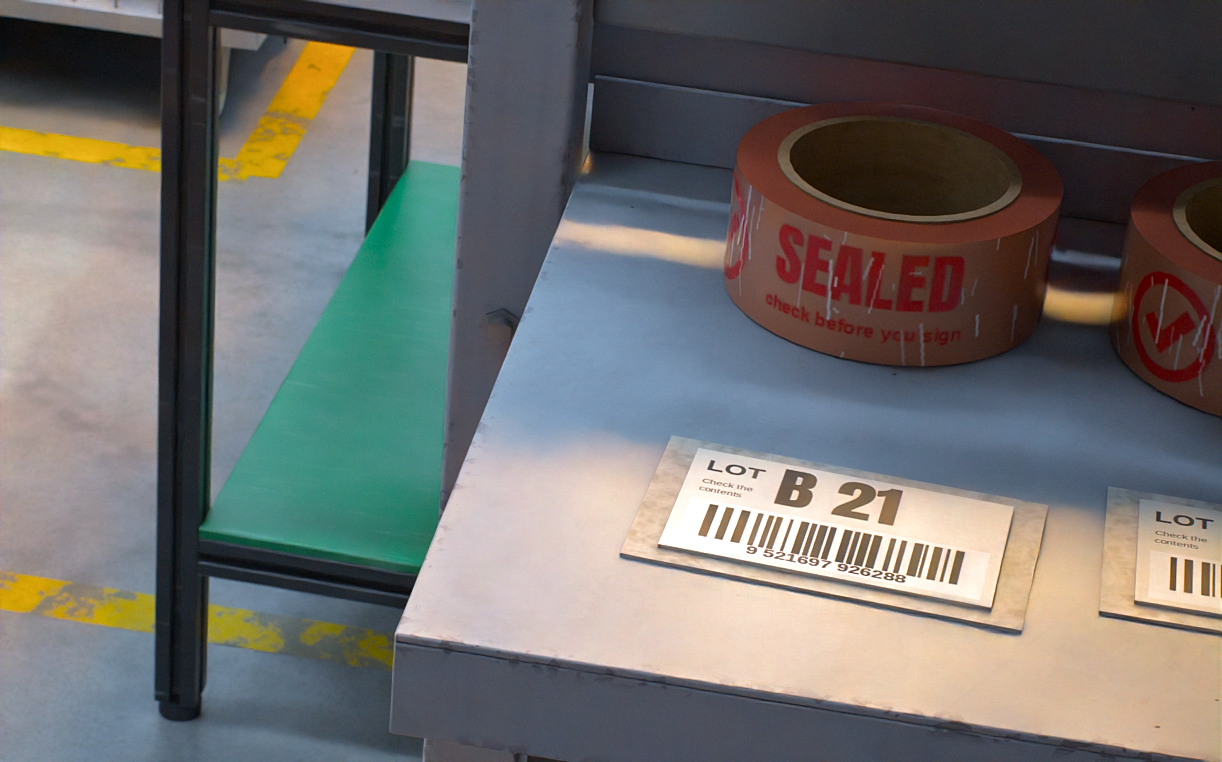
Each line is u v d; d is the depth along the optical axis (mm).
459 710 893
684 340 1050
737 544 935
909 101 1150
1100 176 1148
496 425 991
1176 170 1088
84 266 3977
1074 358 1061
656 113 1164
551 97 1129
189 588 3060
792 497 962
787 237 1039
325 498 3090
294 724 3152
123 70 4513
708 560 929
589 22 1140
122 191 4172
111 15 4242
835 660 890
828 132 1098
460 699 891
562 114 1131
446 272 3532
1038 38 1102
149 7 4259
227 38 4230
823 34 1114
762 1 1112
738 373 1033
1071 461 999
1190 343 1028
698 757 888
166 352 2936
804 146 1091
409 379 3311
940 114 1114
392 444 3191
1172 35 1093
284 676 3224
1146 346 1045
